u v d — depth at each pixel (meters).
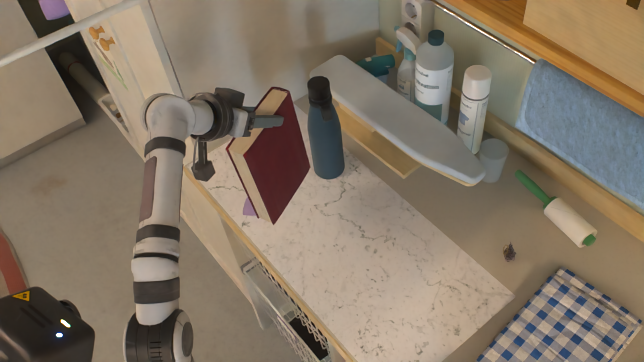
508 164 1.353
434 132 1.268
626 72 0.762
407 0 1.350
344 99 1.351
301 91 1.528
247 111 0.875
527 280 1.166
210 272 2.285
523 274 1.175
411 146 1.247
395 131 1.277
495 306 1.135
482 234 1.239
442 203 1.296
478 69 1.223
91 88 2.895
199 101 0.821
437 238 1.239
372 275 1.194
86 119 2.869
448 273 1.186
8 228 2.482
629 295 1.132
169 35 1.181
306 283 1.192
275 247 1.251
